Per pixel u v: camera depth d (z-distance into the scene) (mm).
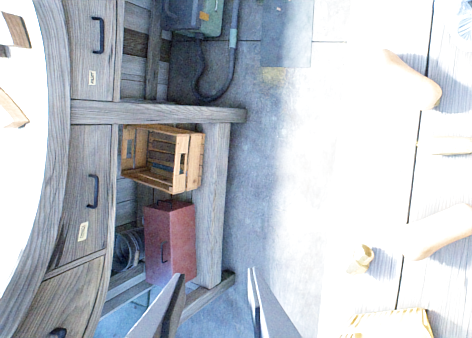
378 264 521
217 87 1677
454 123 470
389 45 501
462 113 465
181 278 113
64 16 798
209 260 1477
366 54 515
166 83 1802
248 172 1624
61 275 894
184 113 1220
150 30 1596
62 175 824
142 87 1651
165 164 1542
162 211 1360
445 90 473
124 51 1521
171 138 1503
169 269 1363
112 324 2066
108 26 893
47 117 785
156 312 88
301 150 1506
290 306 1562
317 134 1472
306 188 1503
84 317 973
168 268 1365
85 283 944
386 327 439
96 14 865
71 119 836
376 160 516
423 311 476
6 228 822
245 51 1602
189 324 1834
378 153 514
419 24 483
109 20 894
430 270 490
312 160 1486
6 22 760
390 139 506
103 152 923
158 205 1433
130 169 1479
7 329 849
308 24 1462
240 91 1623
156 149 1562
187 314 1345
